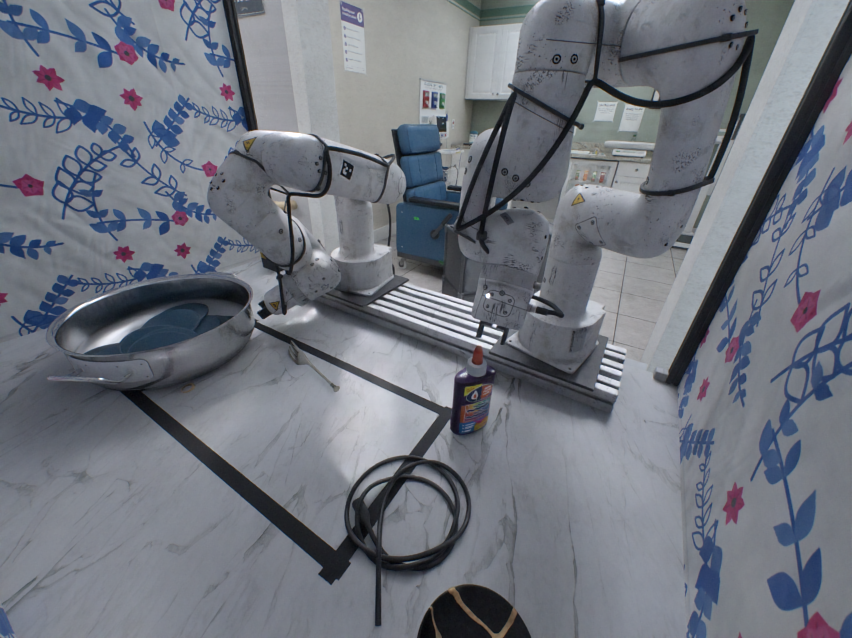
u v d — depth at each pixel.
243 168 0.512
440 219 2.692
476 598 0.316
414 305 0.767
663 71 0.336
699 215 4.189
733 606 0.264
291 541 0.373
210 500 0.409
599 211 0.462
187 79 0.791
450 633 0.302
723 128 3.772
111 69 0.682
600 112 4.242
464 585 0.318
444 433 0.508
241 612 0.319
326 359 0.651
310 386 0.586
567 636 0.312
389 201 0.665
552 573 0.355
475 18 4.352
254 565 0.352
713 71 0.317
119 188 0.744
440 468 0.451
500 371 0.639
